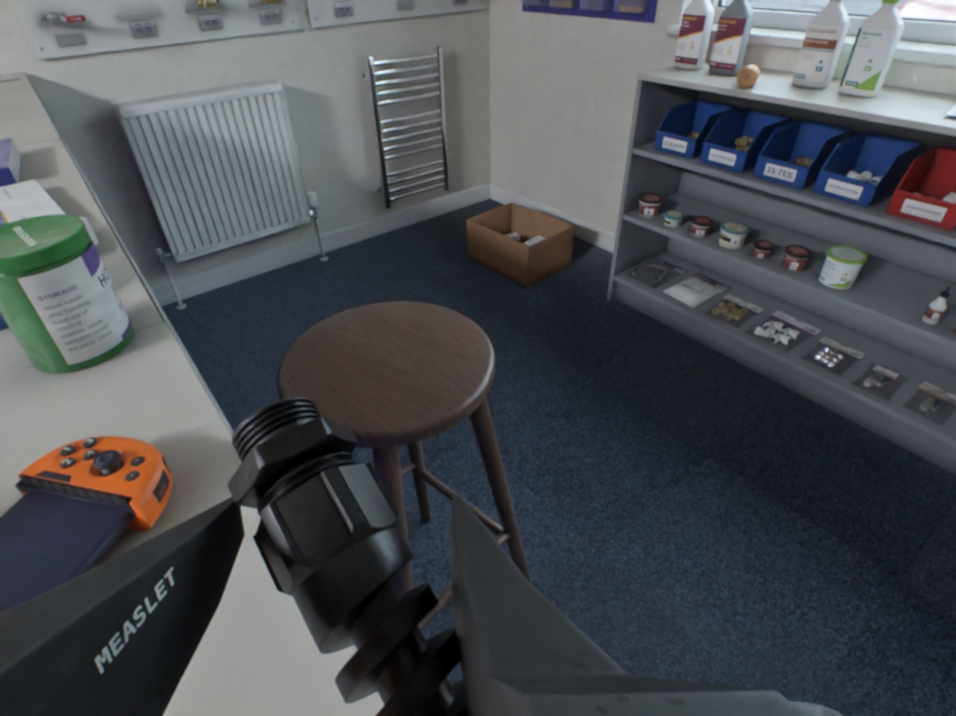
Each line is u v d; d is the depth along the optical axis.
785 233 1.909
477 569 0.088
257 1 2.068
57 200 0.809
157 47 1.959
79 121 1.919
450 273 2.536
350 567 0.101
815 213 1.855
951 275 1.617
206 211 2.201
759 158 1.635
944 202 1.320
